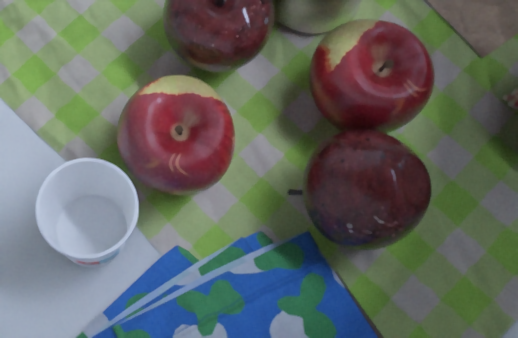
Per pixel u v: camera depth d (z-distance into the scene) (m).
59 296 0.613
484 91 0.648
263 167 0.637
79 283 0.616
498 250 0.605
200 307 0.592
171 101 0.595
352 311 0.590
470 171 0.626
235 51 0.612
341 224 0.563
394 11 0.676
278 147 0.642
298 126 0.647
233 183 0.634
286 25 0.672
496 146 0.632
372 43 0.604
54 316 0.608
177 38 0.622
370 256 0.609
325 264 0.606
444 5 0.674
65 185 0.605
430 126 0.641
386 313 0.594
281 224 0.621
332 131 0.644
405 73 0.597
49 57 0.681
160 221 0.627
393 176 0.549
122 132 0.599
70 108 0.664
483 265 0.602
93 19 0.691
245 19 0.608
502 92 0.647
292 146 0.642
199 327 0.585
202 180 0.588
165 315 0.594
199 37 0.611
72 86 0.671
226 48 0.610
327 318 0.586
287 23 0.669
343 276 0.605
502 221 0.612
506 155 0.629
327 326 0.584
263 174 0.635
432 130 0.639
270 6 0.620
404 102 0.587
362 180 0.553
